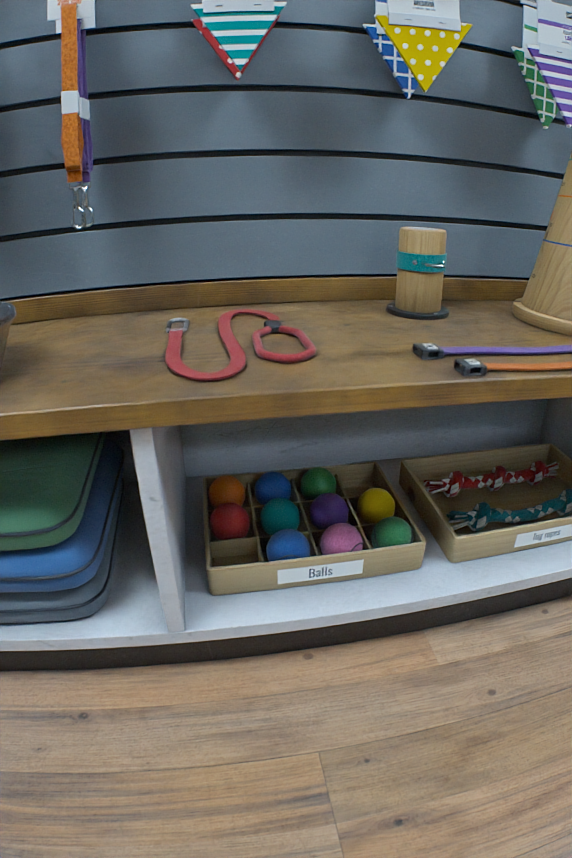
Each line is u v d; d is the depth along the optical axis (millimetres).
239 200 731
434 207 780
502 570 695
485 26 648
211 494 803
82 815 462
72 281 741
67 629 598
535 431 1032
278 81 657
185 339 631
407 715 595
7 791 473
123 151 668
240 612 638
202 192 716
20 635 581
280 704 617
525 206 800
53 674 642
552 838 421
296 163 718
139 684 639
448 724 578
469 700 608
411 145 729
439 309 742
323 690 637
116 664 659
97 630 600
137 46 600
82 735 559
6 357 591
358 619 646
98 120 640
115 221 713
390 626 710
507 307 824
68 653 636
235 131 683
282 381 494
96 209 699
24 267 716
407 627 718
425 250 687
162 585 566
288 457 956
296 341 617
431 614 715
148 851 433
